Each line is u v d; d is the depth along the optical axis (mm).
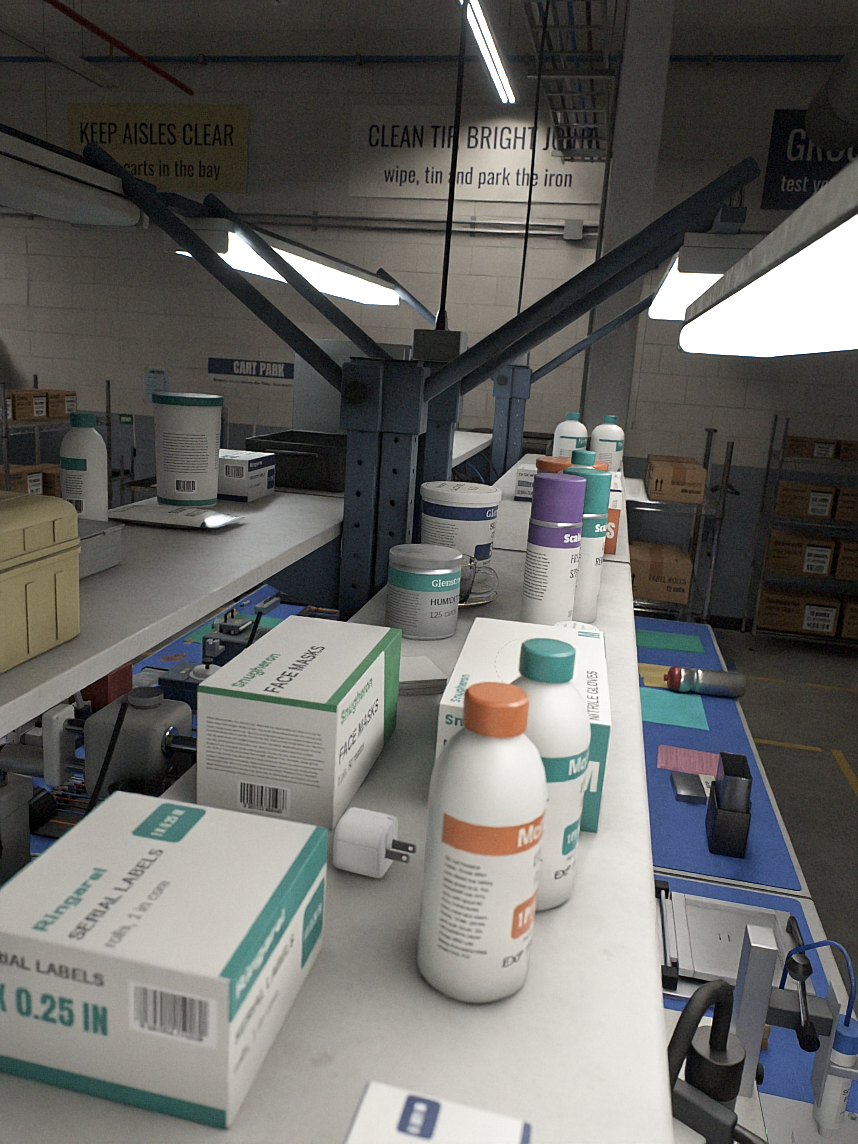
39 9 6783
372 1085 330
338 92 6438
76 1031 390
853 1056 1005
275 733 621
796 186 5921
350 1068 422
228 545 1228
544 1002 474
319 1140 382
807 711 5094
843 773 4312
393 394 1394
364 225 6569
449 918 458
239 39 6510
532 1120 399
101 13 6688
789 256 555
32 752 1099
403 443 1411
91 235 7074
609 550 1634
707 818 1841
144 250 7005
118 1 6642
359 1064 424
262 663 678
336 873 578
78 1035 390
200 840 468
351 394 1370
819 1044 971
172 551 1171
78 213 1364
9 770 1103
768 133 5902
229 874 440
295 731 617
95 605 915
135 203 1426
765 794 2020
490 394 6657
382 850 566
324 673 666
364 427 1402
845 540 6076
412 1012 460
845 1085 1012
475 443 2988
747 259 711
